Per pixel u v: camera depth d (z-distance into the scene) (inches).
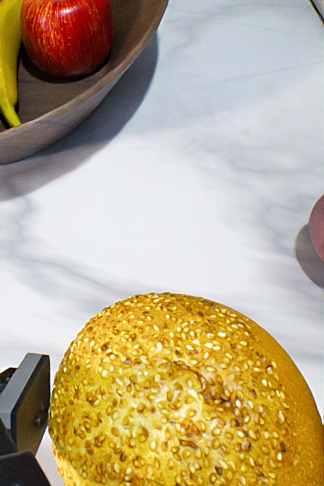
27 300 11.07
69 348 5.80
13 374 5.20
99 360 5.15
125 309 5.66
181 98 13.69
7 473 3.25
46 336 10.47
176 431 4.53
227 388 4.67
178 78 14.17
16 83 14.03
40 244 11.87
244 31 14.73
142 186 12.22
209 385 4.73
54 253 11.64
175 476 4.36
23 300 11.09
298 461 4.46
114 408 4.80
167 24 15.71
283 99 12.87
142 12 13.15
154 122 13.38
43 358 5.59
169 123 13.24
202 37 14.99
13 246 12.00
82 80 14.45
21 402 4.62
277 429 4.50
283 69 13.49
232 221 11.11
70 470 4.97
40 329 10.60
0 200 12.94
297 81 13.13
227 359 4.83
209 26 15.21
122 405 4.76
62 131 12.44
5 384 5.32
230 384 4.68
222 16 15.36
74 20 12.74
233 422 4.48
